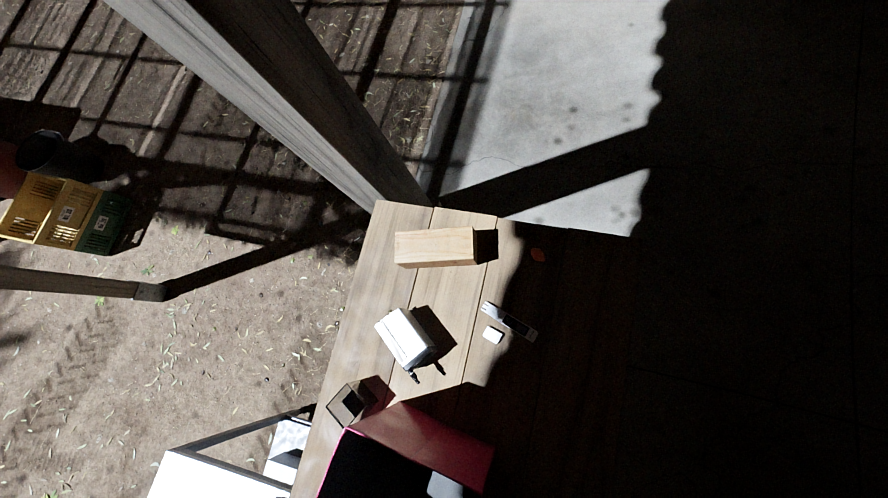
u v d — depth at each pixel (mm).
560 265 902
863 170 1536
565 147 1828
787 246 1516
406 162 1996
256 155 2237
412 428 739
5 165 2315
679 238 1608
